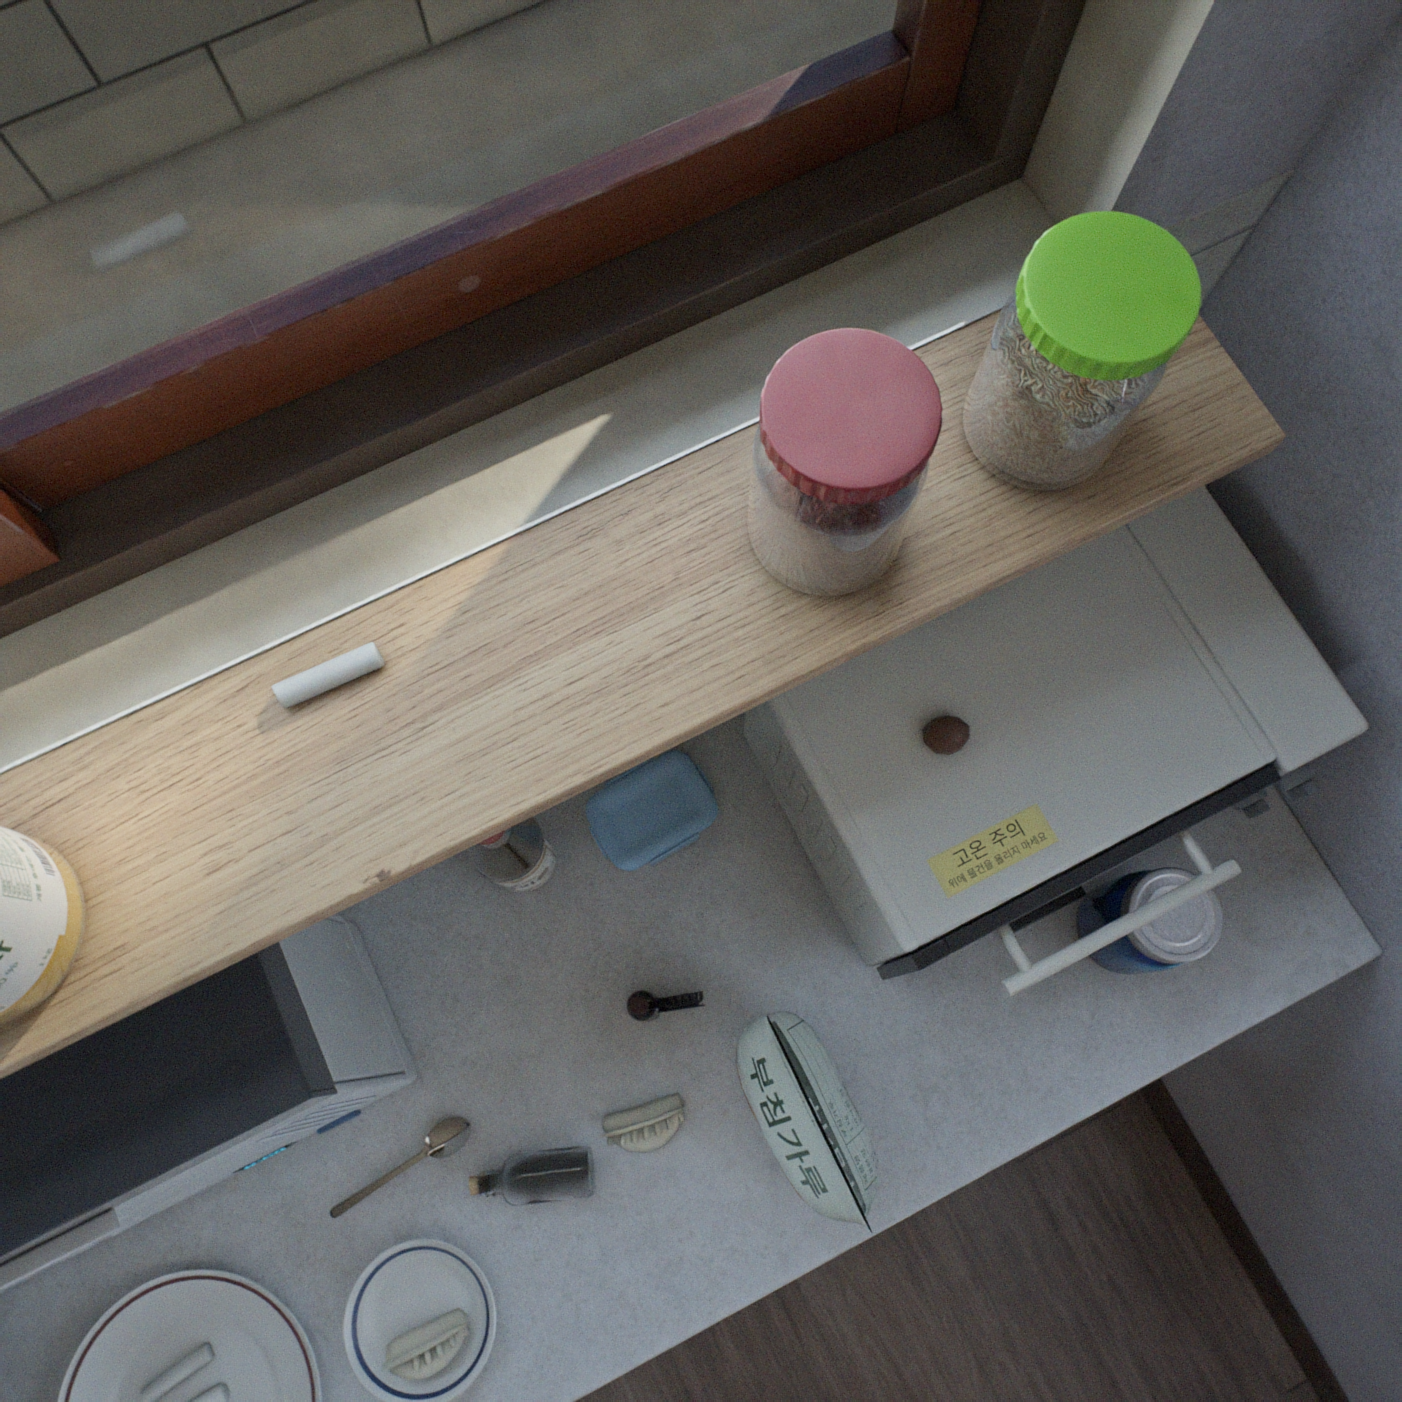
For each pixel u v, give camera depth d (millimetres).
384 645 658
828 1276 1744
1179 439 683
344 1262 973
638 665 652
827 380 546
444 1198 985
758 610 659
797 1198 980
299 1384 935
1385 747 899
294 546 674
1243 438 682
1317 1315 1561
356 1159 995
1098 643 872
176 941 615
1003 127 673
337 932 964
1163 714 856
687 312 689
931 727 843
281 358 626
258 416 663
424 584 668
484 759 639
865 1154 842
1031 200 727
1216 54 571
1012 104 656
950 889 825
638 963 1035
